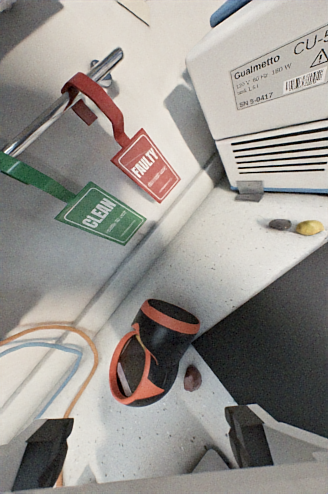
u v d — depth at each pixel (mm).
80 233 246
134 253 327
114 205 206
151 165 218
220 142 249
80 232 245
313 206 267
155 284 341
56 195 155
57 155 189
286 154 220
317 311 195
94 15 162
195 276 305
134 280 355
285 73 144
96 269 294
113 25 174
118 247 306
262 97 169
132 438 222
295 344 190
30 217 196
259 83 159
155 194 244
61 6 146
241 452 56
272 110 177
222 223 339
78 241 249
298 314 202
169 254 366
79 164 207
